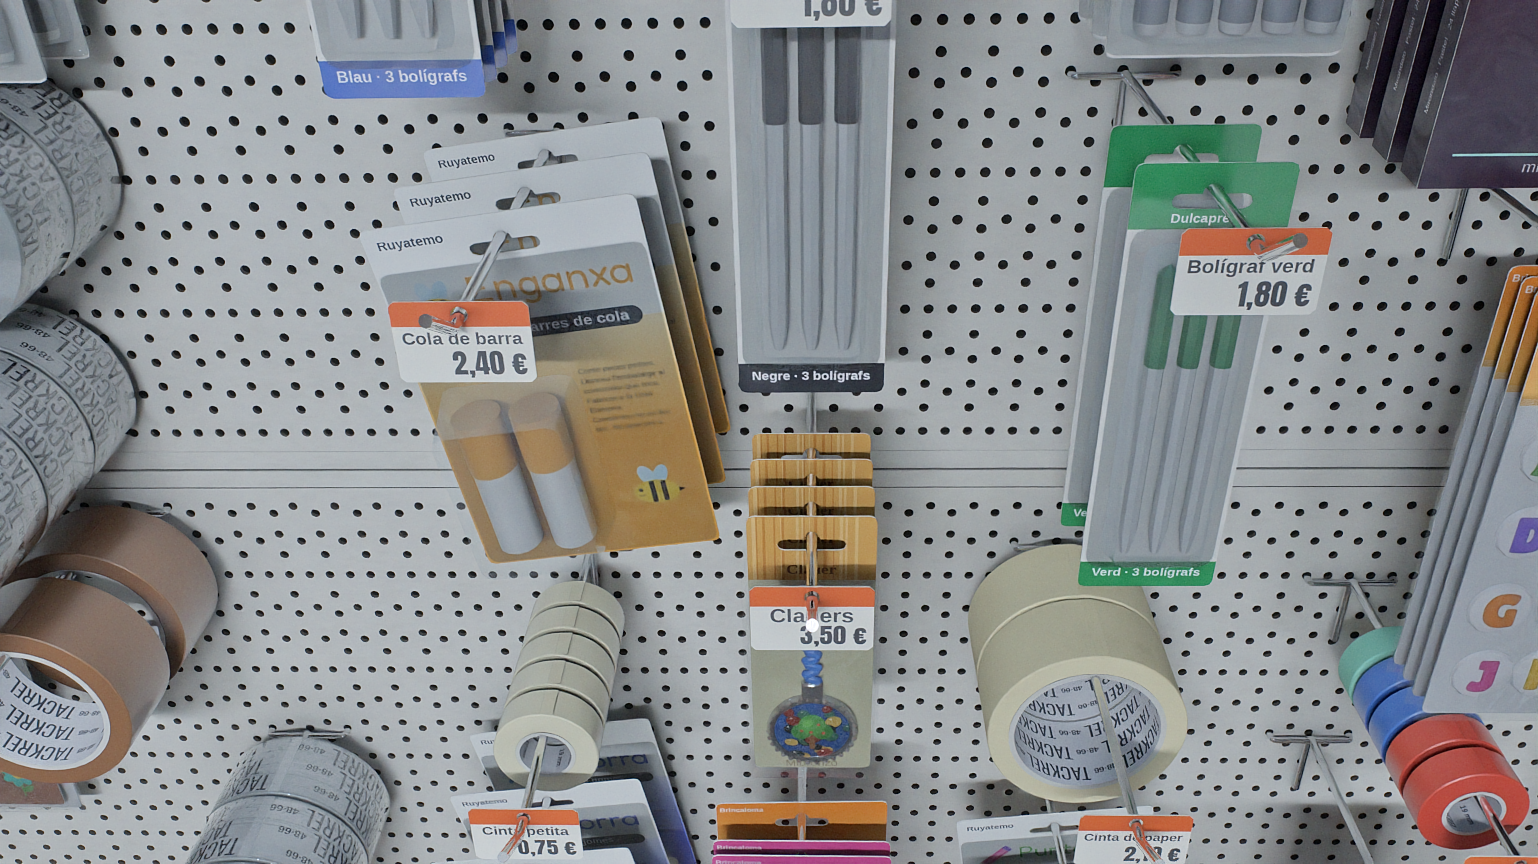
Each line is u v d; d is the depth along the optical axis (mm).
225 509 761
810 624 476
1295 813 864
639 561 773
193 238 674
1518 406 506
